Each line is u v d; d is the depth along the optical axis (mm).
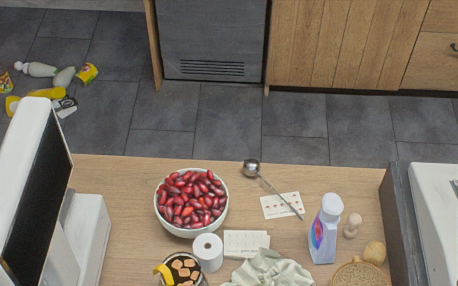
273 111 2549
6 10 3009
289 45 2332
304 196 1158
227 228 1109
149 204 1144
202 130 2475
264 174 1193
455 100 2597
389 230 1063
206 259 1003
